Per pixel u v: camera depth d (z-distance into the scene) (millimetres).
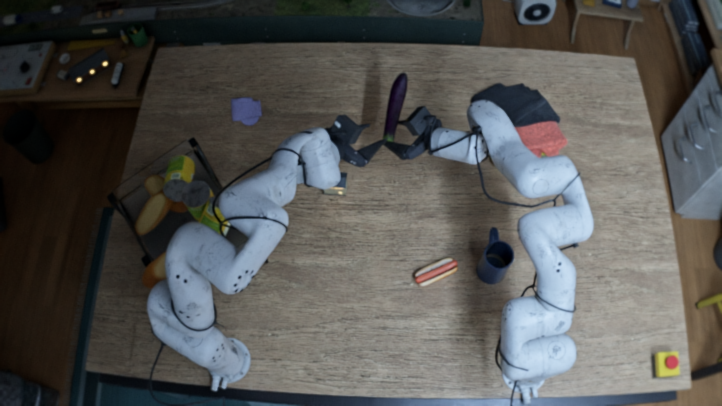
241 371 1497
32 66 2088
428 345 1519
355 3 2066
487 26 3073
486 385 1464
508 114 1727
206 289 1119
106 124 2908
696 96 2272
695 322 2315
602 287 1560
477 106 1369
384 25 2060
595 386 1442
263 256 1077
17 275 2555
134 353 1535
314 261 1635
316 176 1284
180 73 1951
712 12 2489
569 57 1913
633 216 1648
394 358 1508
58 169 2805
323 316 1566
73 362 2365
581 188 1169
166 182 1402
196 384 1502
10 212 2710
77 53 2154
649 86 2873
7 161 2851
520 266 1600
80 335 2414
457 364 1493
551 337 1213
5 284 2536
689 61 2808
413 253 1632
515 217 1665
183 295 1084
